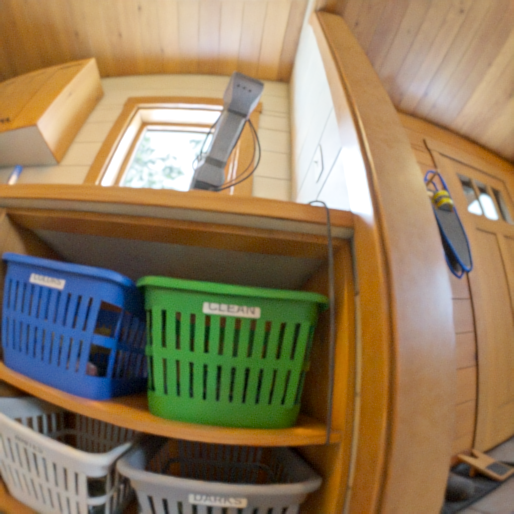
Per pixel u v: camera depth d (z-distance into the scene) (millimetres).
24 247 570
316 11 934
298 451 591
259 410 437
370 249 426
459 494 477
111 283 485
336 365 483
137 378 666
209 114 1525
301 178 1101
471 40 1034
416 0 936
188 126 1581
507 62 1030
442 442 267
